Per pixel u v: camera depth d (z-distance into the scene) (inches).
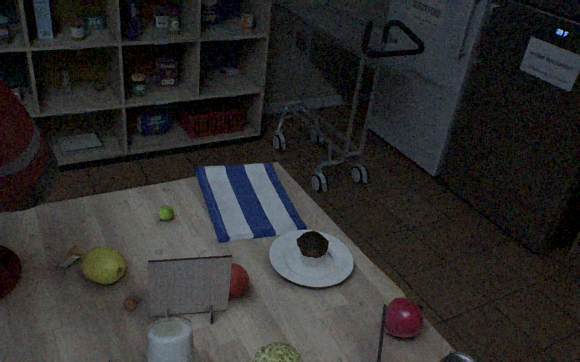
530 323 93.92
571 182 100.40
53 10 113.38
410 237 111.89
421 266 104.12
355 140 147.87
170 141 128.99
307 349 39.02
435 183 132.34
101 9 117.32
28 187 30.35
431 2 122.20
